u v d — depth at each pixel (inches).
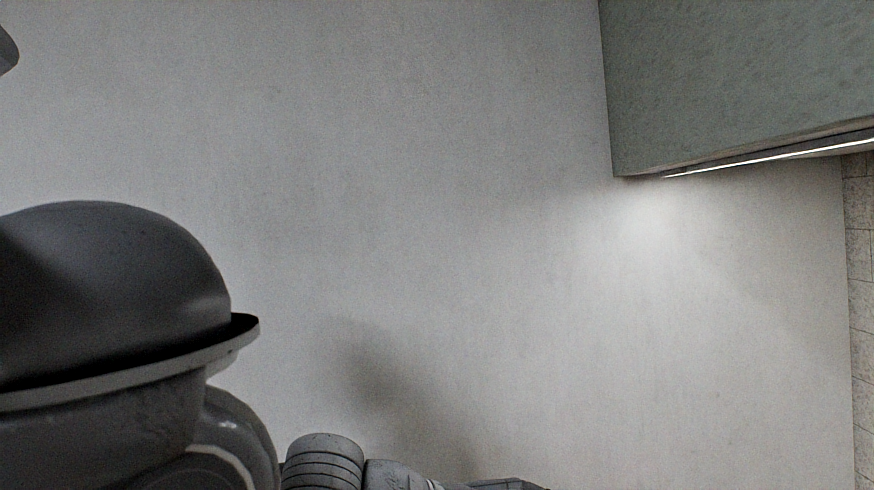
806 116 12.82
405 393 32.02
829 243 30.06
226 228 32.00
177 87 31.62
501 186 30.92
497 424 31.83
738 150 17.79
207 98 31.56
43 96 32.13
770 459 31.04
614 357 31.18
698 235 30.46
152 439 6.28
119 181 32.20
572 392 31.45
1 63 14.02
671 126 21.07
